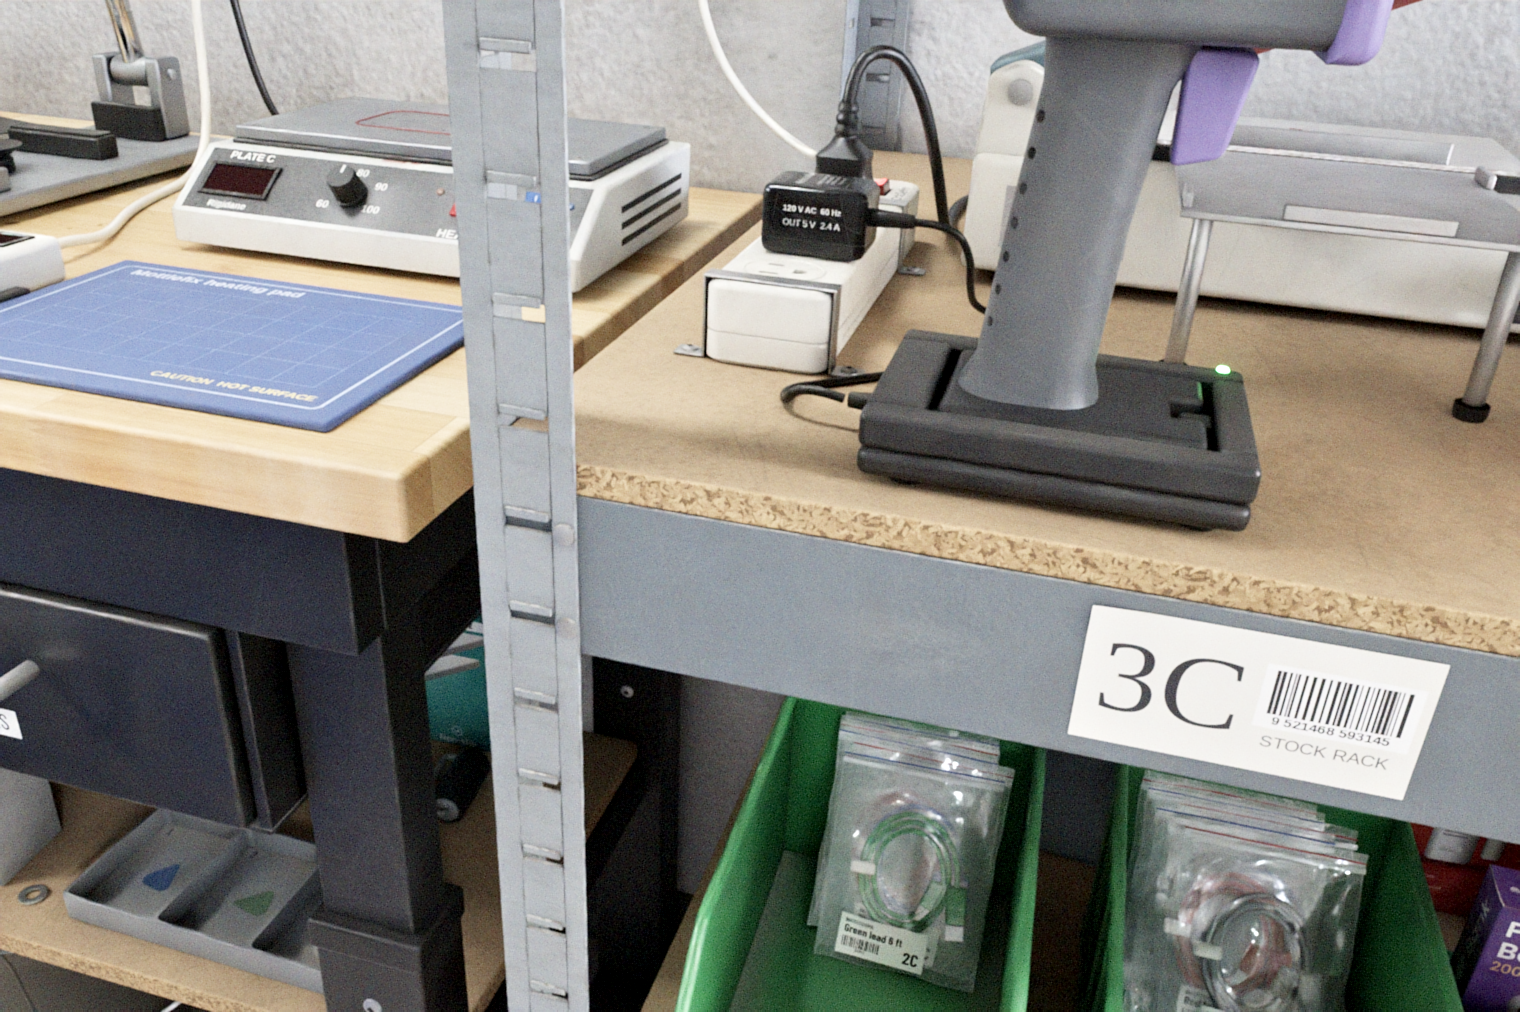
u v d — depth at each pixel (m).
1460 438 0.470
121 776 0.668
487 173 0.375
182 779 0.655
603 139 0.787
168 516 0.580
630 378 0.487
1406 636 0.361
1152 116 0.367
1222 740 0.392
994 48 0.889
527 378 0.403
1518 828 0.377
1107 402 0.413
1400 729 0.373
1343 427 0.474
